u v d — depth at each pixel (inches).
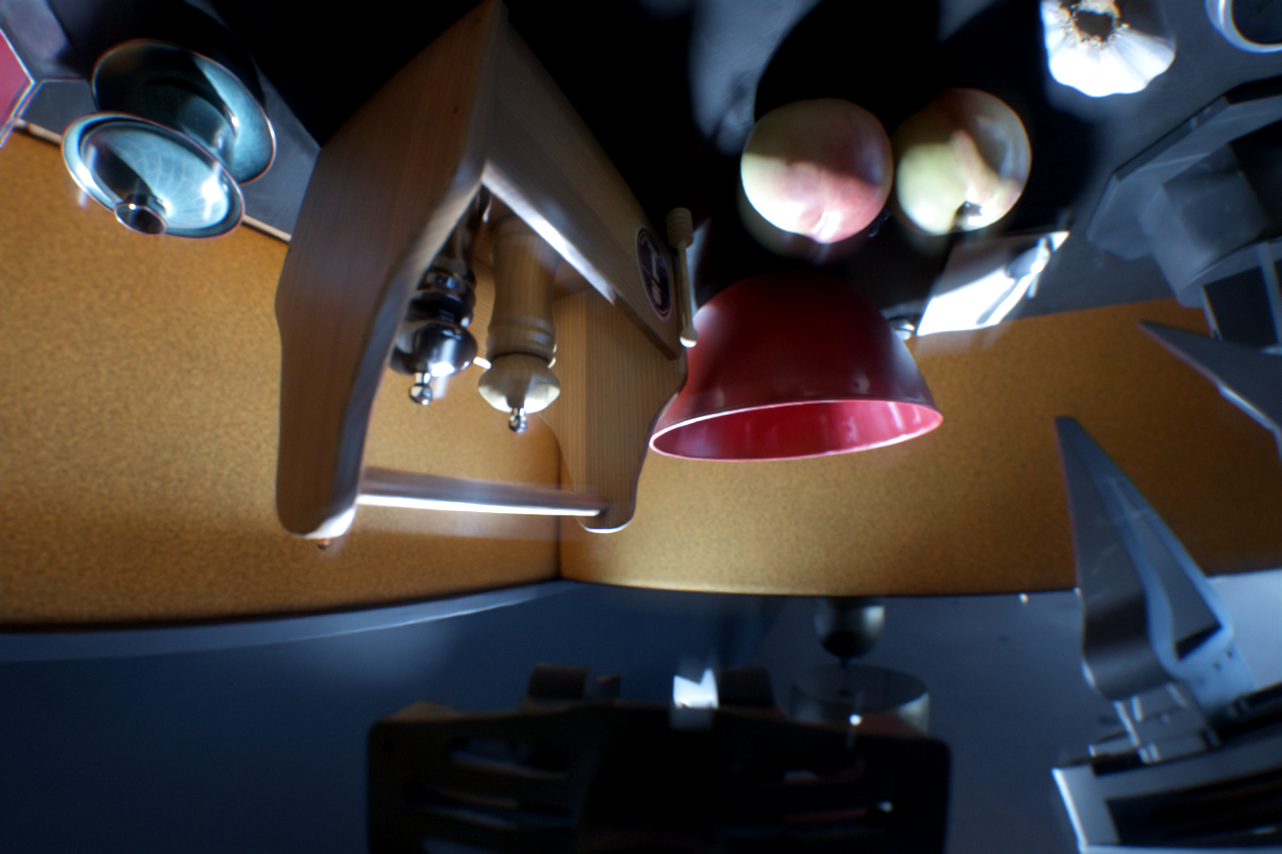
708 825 2.51
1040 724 73.07
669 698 88.50
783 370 10.91
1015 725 76.66
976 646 138.92
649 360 13.18
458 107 4.95
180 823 18.44
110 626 16.14
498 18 5.45
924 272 12.91
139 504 18.51
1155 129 4.85
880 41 5.61
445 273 7.73
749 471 39.86
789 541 36.74
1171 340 2.11
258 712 25.11
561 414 14.66
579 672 5.12
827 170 6.53
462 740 4.10
